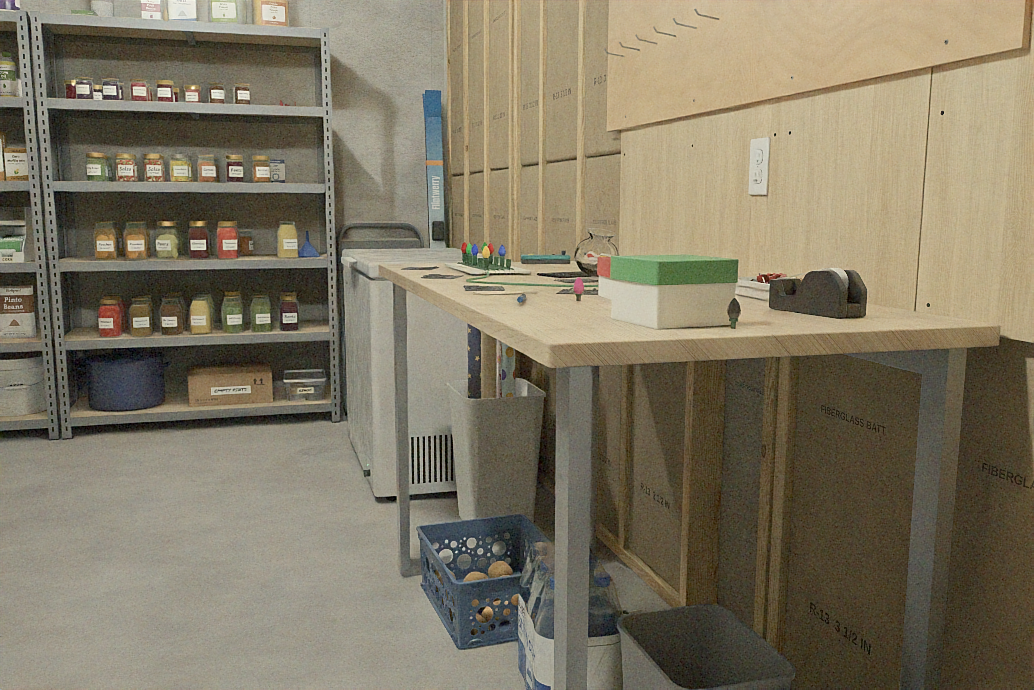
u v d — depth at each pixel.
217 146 4.494
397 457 2.533
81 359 4.451
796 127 1.730
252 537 2.875
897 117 1.461
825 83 1.618
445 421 3.199
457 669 2.063
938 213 1.383
